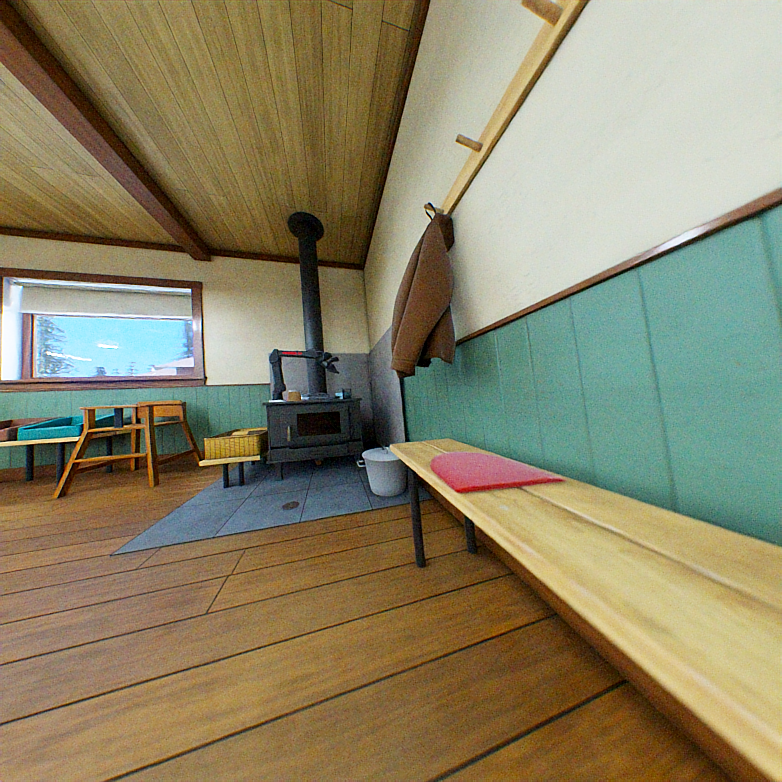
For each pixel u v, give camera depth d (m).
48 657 0.409
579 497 0.310
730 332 0.235
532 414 0.476
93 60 0.865
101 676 0.376
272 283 2.057
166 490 1.207
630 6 0.291
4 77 0.898
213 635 0.434
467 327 0.676
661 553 0.204
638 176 0.295
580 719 0.302
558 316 0.408
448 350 0.624
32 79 0.836
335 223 1.721
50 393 1.615
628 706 0.312
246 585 0.550
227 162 1.251
